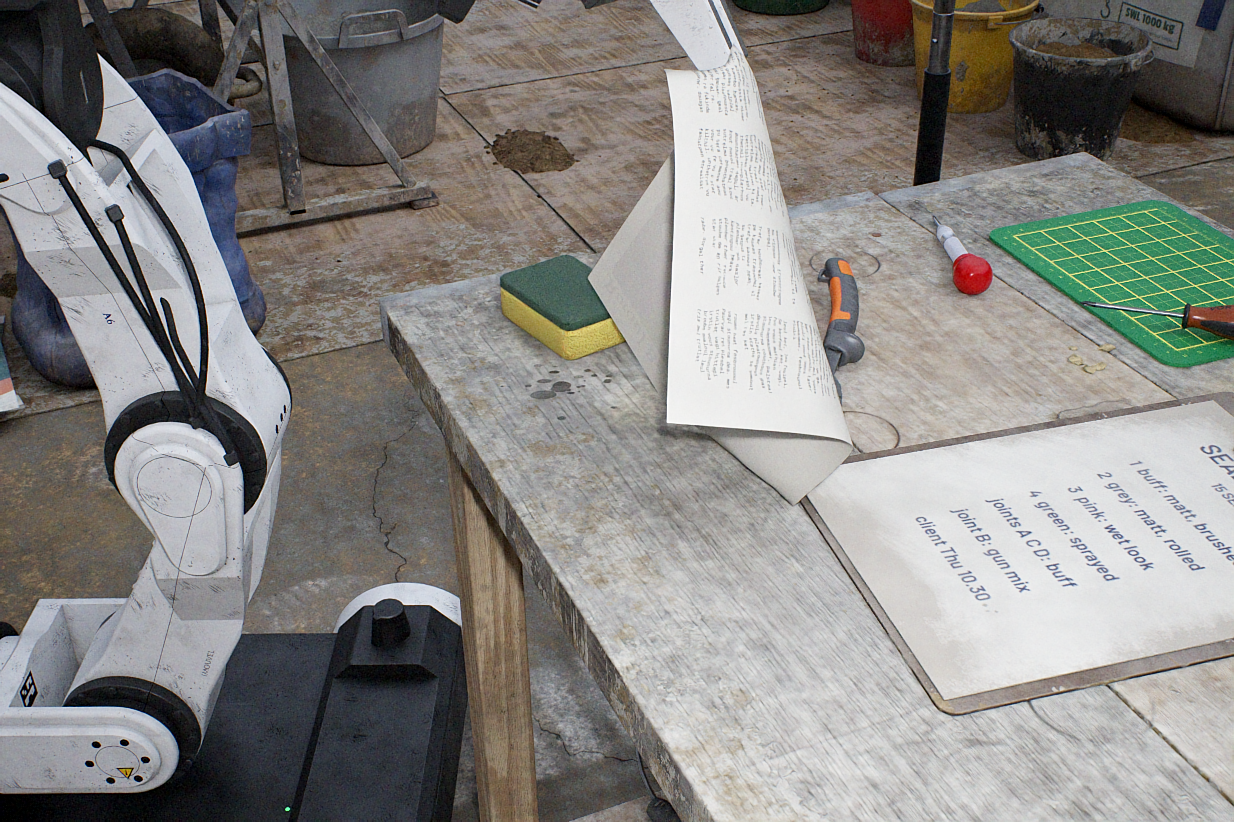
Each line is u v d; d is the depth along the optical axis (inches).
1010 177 51.31
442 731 64.13
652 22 173.85
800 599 31.87
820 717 28.77
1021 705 28.95
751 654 30.38
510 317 42.82
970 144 139.25
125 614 55.95
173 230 46.24
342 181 134.51
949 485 35.15
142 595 55.43
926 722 28.60
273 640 70.15
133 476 50.32
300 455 96.02
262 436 51.81
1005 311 42.93
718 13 30.49
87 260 47.24
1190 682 29.42
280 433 54.07
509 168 136.41
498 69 160.41
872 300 43.68
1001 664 29.73
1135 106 145.06
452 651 68.47
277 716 65.72
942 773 27.45
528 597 83.09
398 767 61.73
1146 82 142.26
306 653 69.30
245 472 51.75
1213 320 40.58
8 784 58.19
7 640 60.28
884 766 27.63
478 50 166.15
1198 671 29.69
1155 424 37.27
